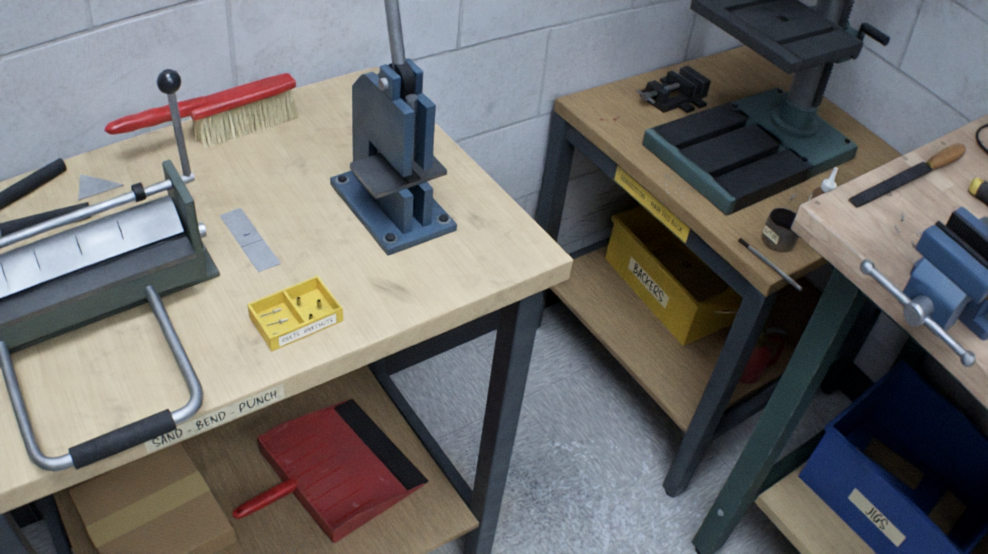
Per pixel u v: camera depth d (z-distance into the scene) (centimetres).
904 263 103.8
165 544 139.2
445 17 143.1
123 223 92.8
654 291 187.7
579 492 181.2
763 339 171.2
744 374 175.2
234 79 128.3
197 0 116.2
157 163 115.9
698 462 173.0
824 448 151.5
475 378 201.9
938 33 148.8
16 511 159.3
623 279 197.5
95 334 93.4
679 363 180.3
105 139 121.9
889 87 164.4
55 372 89.1
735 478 151.9
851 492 148.8
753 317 140.5
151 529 141.0
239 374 91.1
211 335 94.7
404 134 96.9
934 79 153.6
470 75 154.9
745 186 146.5
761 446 142.8
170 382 89.6
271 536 147.8
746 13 137.8
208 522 143.2
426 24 141.9
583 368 206.1
